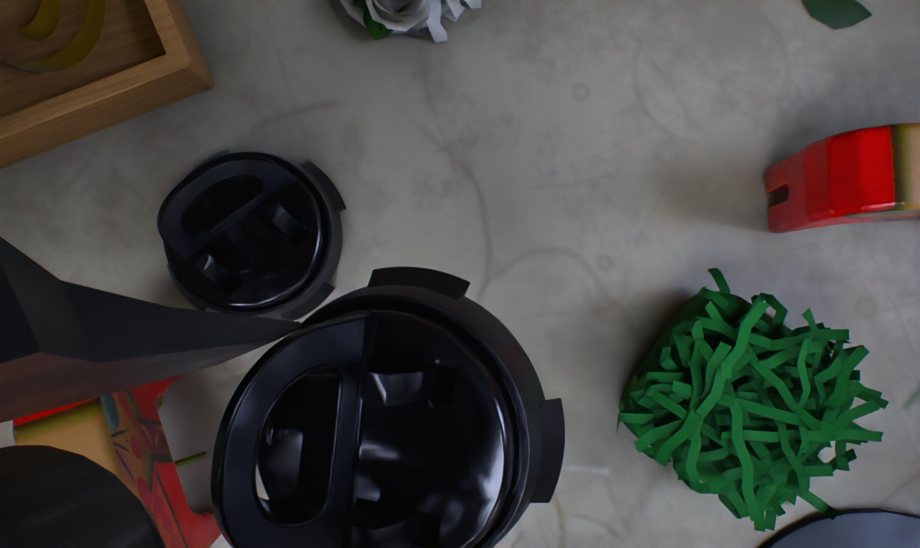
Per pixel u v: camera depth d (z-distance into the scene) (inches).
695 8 14.78
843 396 12.04
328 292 14.51
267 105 14.78
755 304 12.67
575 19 14.79
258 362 6.54
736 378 12.31
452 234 14.68
